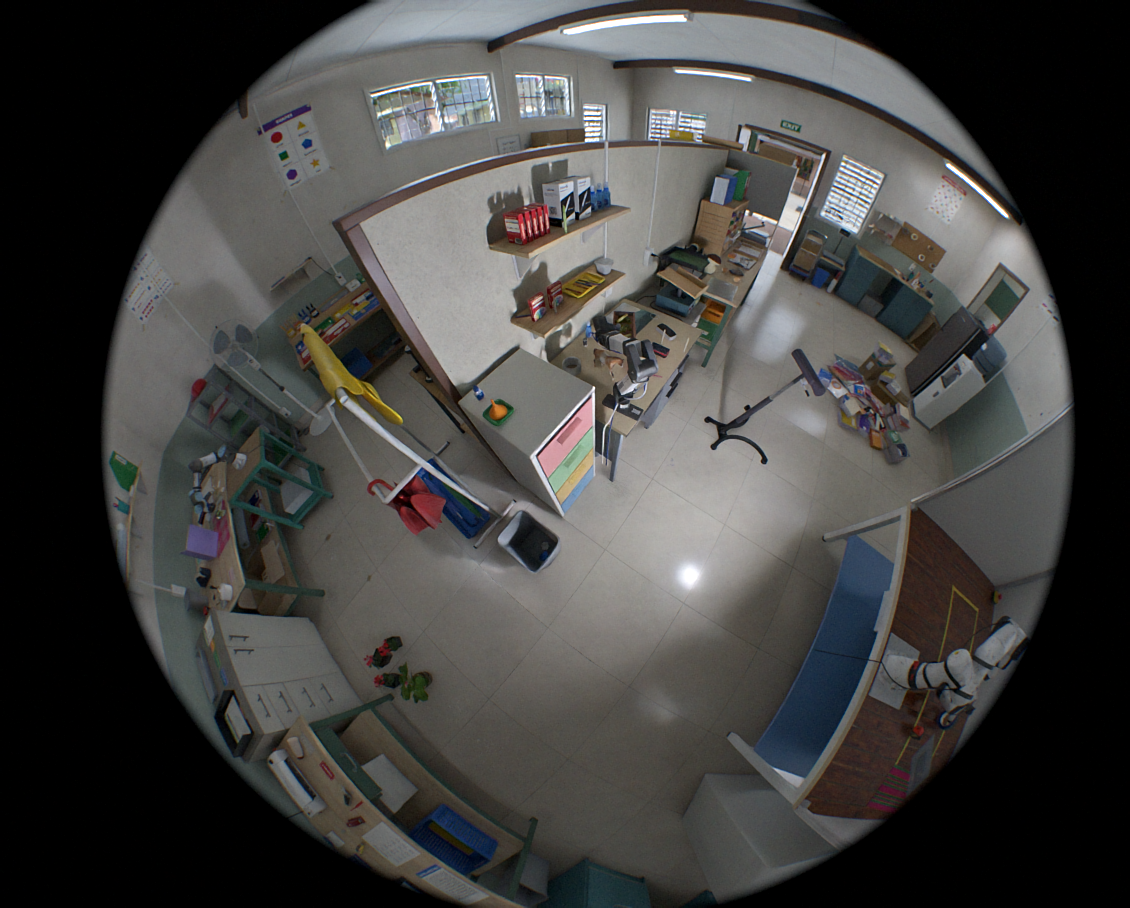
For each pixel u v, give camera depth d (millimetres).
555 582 1510
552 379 1033
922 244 1879
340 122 910
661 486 1802
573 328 1447
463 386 1011
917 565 711
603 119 2966
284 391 1716
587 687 1195
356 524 1680
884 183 1735
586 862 473
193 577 626
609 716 1101
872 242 2533
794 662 1144
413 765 724
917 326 2538
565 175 786
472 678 1207
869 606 1057
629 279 1657
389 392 2351
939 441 1840
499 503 1773
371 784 430
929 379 1863
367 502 1774
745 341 2560
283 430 2001
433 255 626
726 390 2220
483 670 1236
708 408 2125
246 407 1355
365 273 524
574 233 778
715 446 1898
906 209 1745
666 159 1154
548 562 1424
